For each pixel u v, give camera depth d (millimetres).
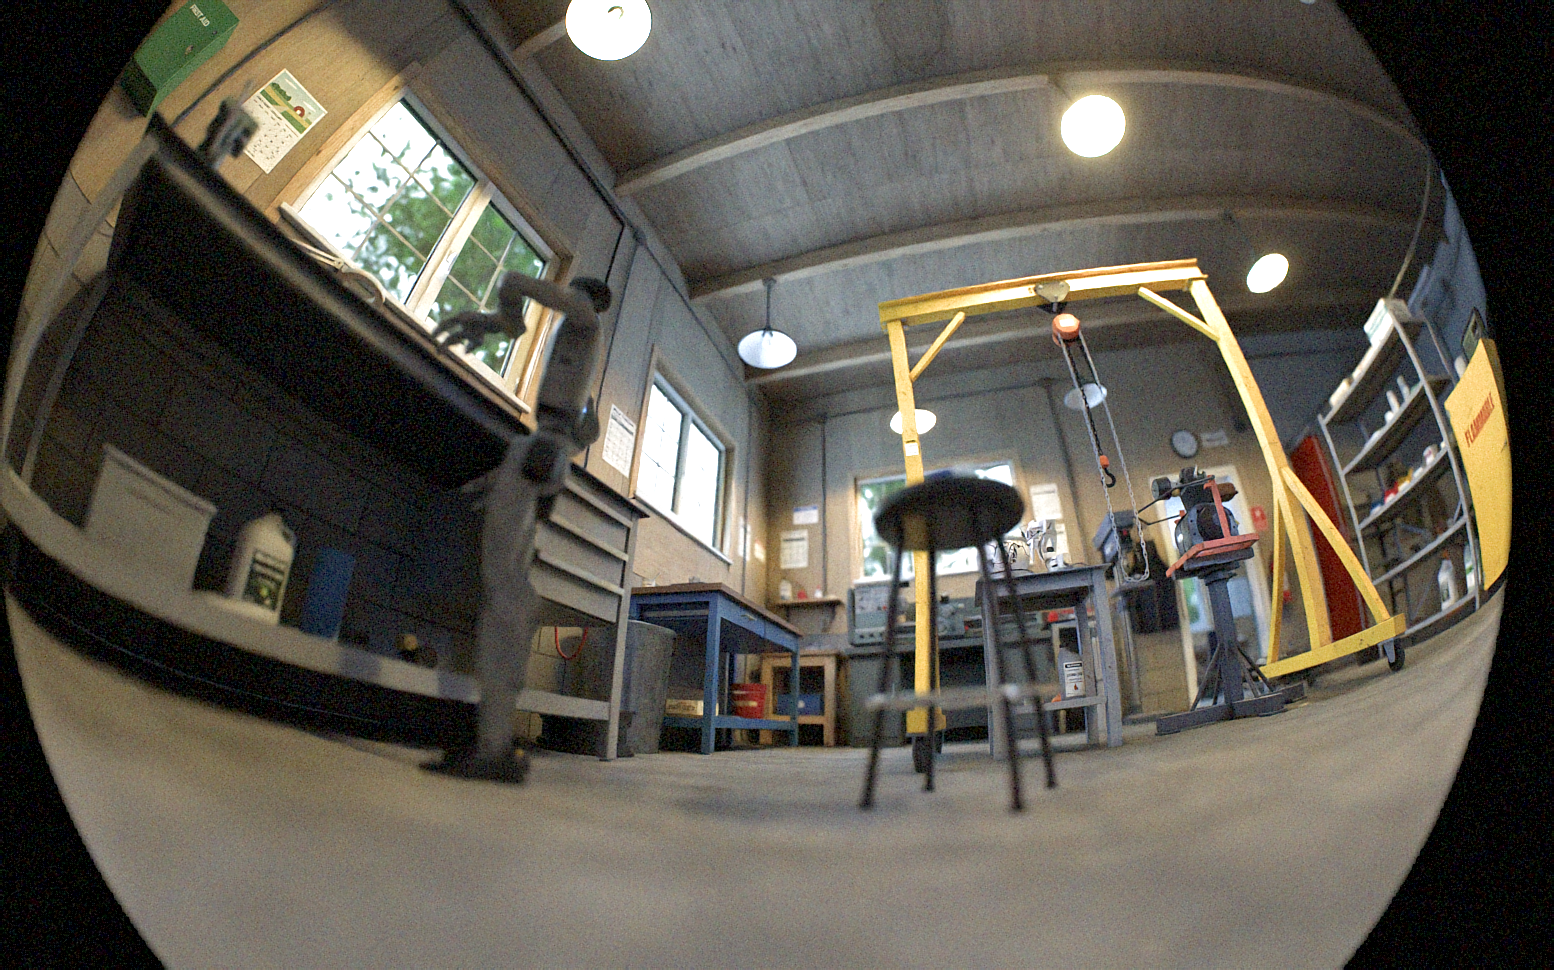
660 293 3816
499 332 1262
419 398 1273
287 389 1201
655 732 2234
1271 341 3898
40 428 376
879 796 999
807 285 4344
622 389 3206
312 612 1065
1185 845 322
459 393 1227
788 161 3252
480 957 193
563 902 309
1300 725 750
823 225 3754
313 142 1251
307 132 1214
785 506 5413
